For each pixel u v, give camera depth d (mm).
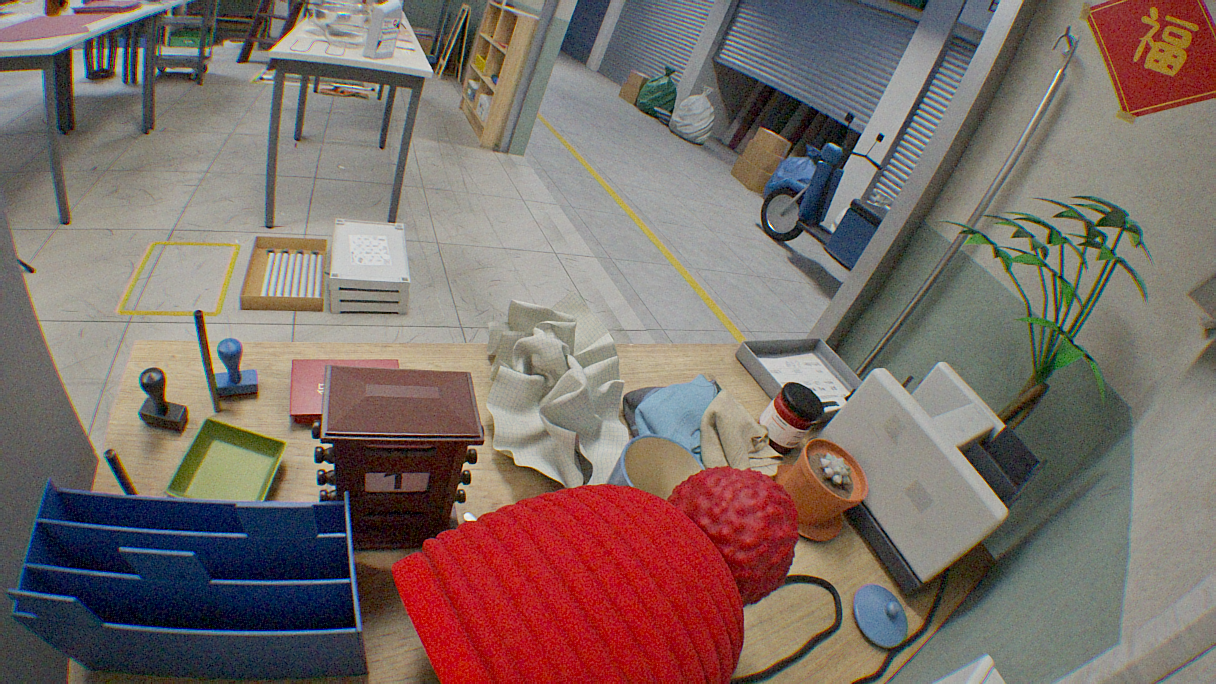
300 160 2340
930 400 688
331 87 3499
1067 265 747
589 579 208
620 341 2081
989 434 597
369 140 2852
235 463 342
